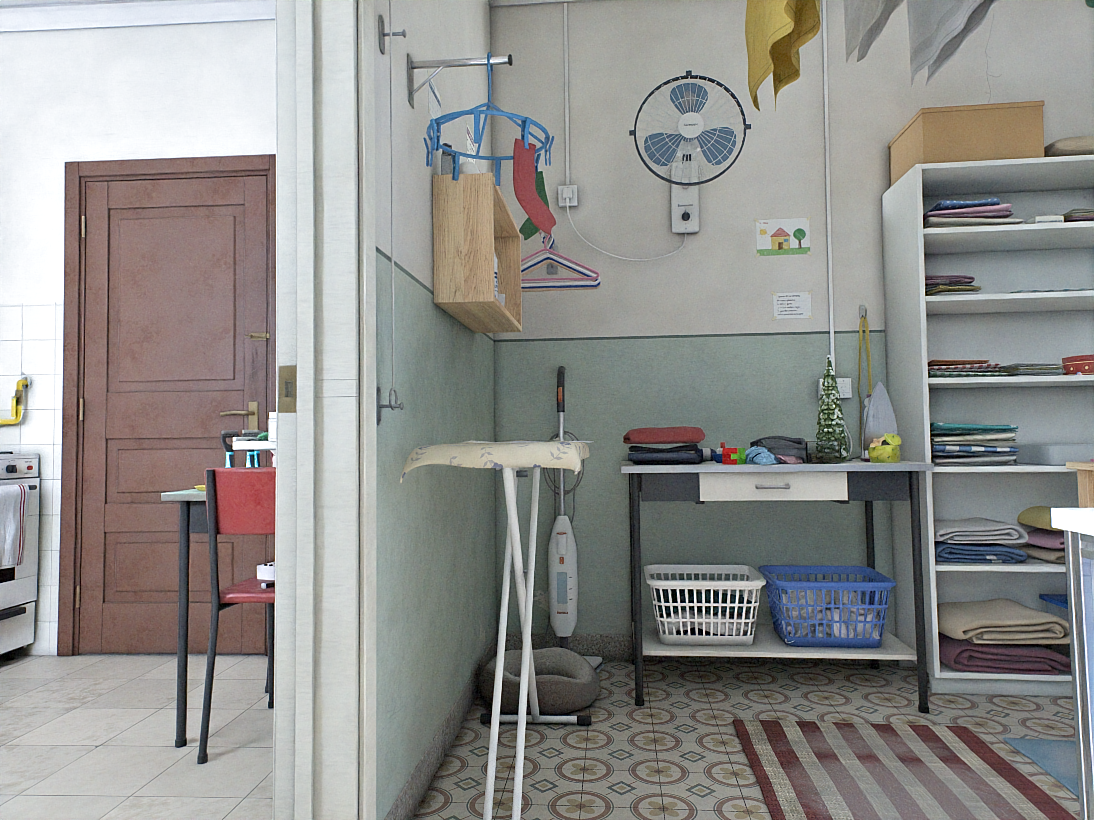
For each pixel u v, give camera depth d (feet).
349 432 4.719
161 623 10.467
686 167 9.655
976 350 9.611
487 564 9.430
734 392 9.911
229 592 7.277
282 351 4.780
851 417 9.767
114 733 7.696
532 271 9.788
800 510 9.773
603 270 10.134
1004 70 9.788
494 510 10.034
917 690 8.626
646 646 8.505
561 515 9.644
